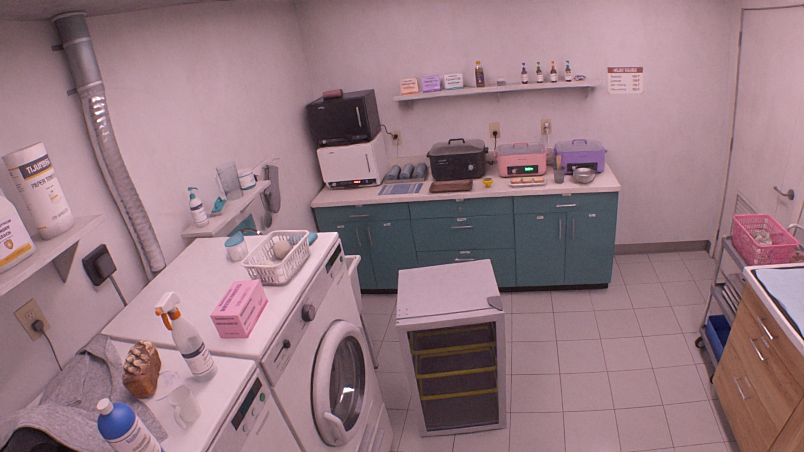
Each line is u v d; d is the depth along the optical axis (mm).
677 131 2933
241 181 2257
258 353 1112
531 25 2818
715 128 2838
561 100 3037
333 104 2999
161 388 1015
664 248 3418
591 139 3129
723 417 1922
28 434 662
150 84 1687
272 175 2644
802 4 1778
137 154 1634
